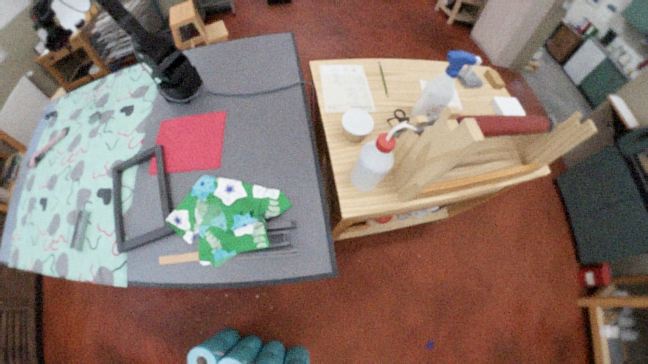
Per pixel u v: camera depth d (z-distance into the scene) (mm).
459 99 646
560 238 1188
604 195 833
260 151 516
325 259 417
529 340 890
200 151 515
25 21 1033
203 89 607
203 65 656
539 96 1915
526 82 2008
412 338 1031
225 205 440
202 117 559
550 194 1366
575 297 943
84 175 494
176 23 1341
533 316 965
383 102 629
